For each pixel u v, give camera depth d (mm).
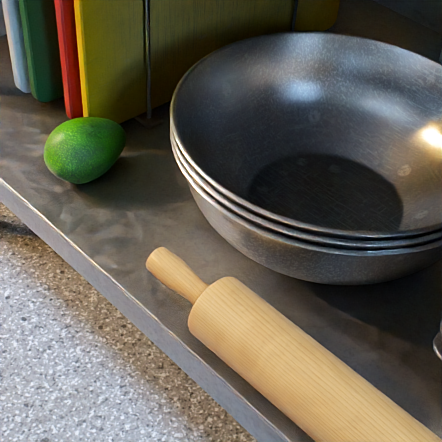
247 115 884
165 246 807
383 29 1198
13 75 1016
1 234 1149
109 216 834
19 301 1058
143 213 842
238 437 931
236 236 709
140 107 959
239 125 875
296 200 840
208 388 718
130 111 949
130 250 799
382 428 594
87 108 897
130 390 967
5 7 895
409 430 594
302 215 822
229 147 856
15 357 990
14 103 971
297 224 643
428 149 869
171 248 806
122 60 894
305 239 659
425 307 776
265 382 643
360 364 716
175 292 761
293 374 629
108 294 790
